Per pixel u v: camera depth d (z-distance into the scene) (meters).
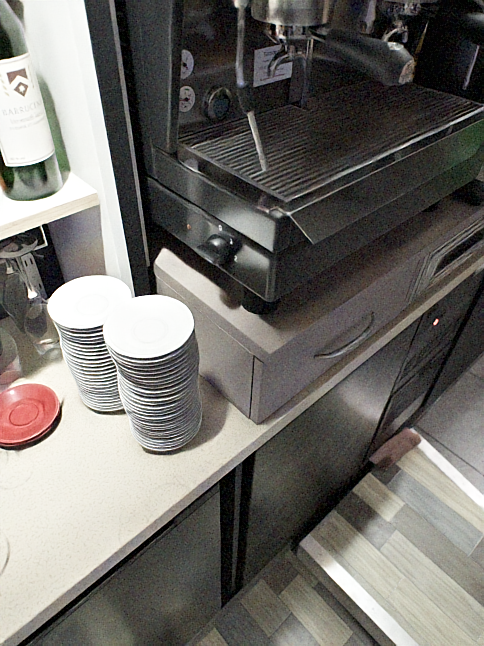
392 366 1.218
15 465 0.722
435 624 1.380
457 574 1.482
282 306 0.715
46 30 0.548
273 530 1.284
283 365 0.723
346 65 0.828
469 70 0.790
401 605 1.414
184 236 0.693
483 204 0.964
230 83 0.675
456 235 0.959
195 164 0.604
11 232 0.598
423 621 1.385
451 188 0.829
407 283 0.921
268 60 0.700
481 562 1.511
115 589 0.757
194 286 0.745
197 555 0.951
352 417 1.216
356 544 1.542
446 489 1.691
